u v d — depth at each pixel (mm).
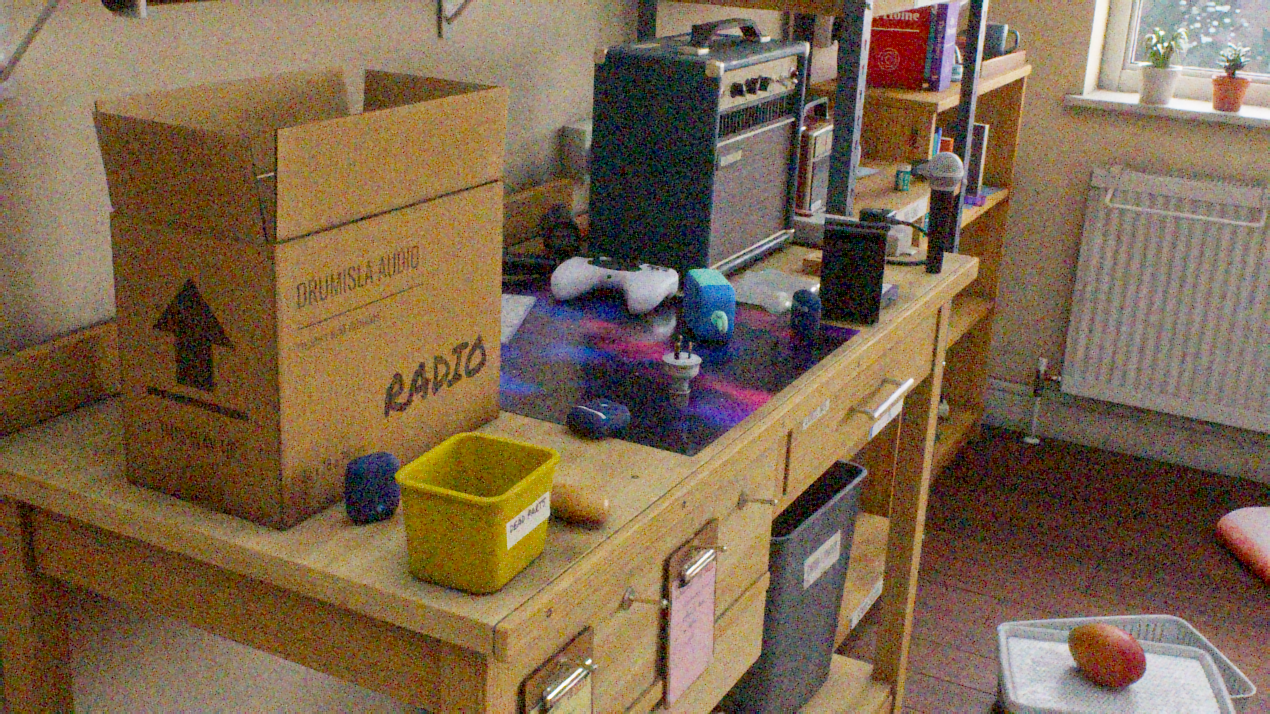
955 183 2005
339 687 1975
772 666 2088
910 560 2265
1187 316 3636
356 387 1233
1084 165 3747
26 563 1337
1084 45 3670
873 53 3077
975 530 3378
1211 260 3575
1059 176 3784
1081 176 3758
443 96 1389
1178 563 3263
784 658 2121
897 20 3053
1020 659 2538
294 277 1137
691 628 1458
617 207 1920
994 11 3752
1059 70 3715
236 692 1780
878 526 3114
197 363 1182
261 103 1330
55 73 1366
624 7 2331
